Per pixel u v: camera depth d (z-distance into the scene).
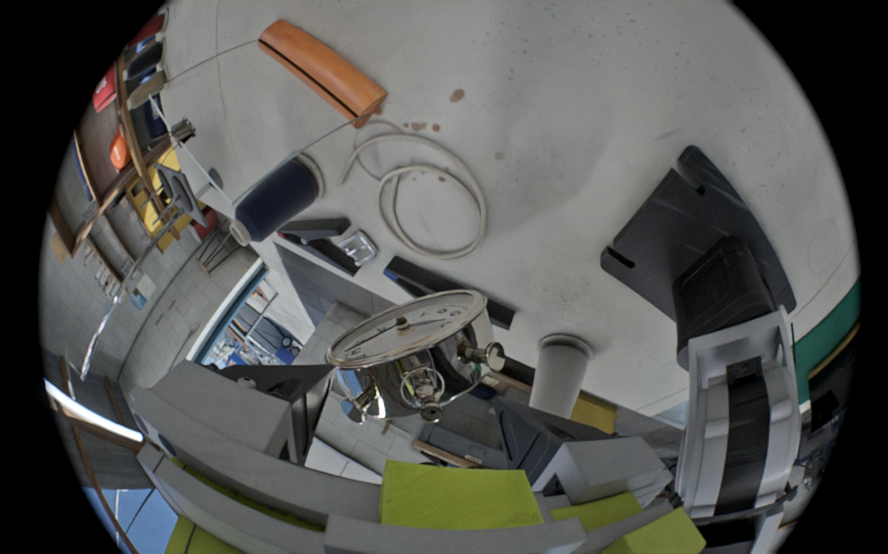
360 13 0.106
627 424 2.135
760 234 0.092
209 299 2.265
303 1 0.091
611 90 0.105
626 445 0.077
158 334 1.862
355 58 0.142
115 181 0.799
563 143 0.149
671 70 0.071
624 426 2.194
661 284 0.178
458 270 0.294
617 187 0.154
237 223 0.204
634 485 0.064
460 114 0.162
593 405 1.913
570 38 0.090
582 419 1.839
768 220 0.086
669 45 0.058
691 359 0.115
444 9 0.097
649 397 0.322
